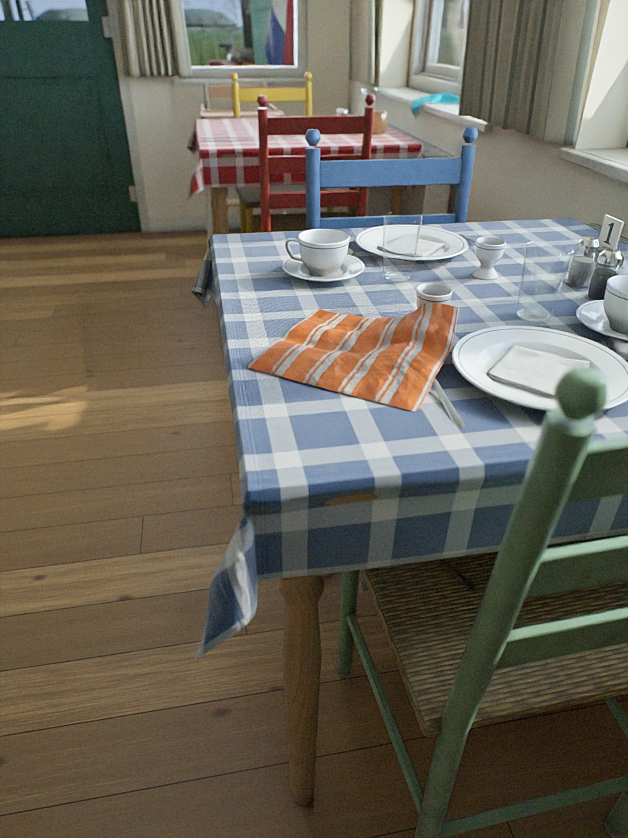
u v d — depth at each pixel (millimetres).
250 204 2609
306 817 981
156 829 966
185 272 3148
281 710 1135
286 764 1052
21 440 1868
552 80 1363
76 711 1131
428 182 1316
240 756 1063
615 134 1473
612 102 1428
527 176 1700
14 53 3132
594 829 969
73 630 1282
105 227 3698
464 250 1060
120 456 1801
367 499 563
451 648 740
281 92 2757
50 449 1829
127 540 1507
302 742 864
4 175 3446
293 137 2250
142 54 3171
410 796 1009
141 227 3761
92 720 1116
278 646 1252
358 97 3325
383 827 970
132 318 2650
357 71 2999
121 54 3213
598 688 698
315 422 629
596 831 966
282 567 599
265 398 668
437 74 2731
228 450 1829
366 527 583
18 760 1055
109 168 3525
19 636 1269
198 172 2021
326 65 3423
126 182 3576
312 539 581
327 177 1280
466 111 1856
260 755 1064
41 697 1154
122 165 3521
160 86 3333
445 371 725
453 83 2472
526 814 833
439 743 675
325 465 566
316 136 1229
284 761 1056
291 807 994
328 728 1106
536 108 1484
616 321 798
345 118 1911
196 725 1109
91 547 1486
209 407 2035
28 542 1500
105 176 3545
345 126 1926
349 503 563
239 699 1153
